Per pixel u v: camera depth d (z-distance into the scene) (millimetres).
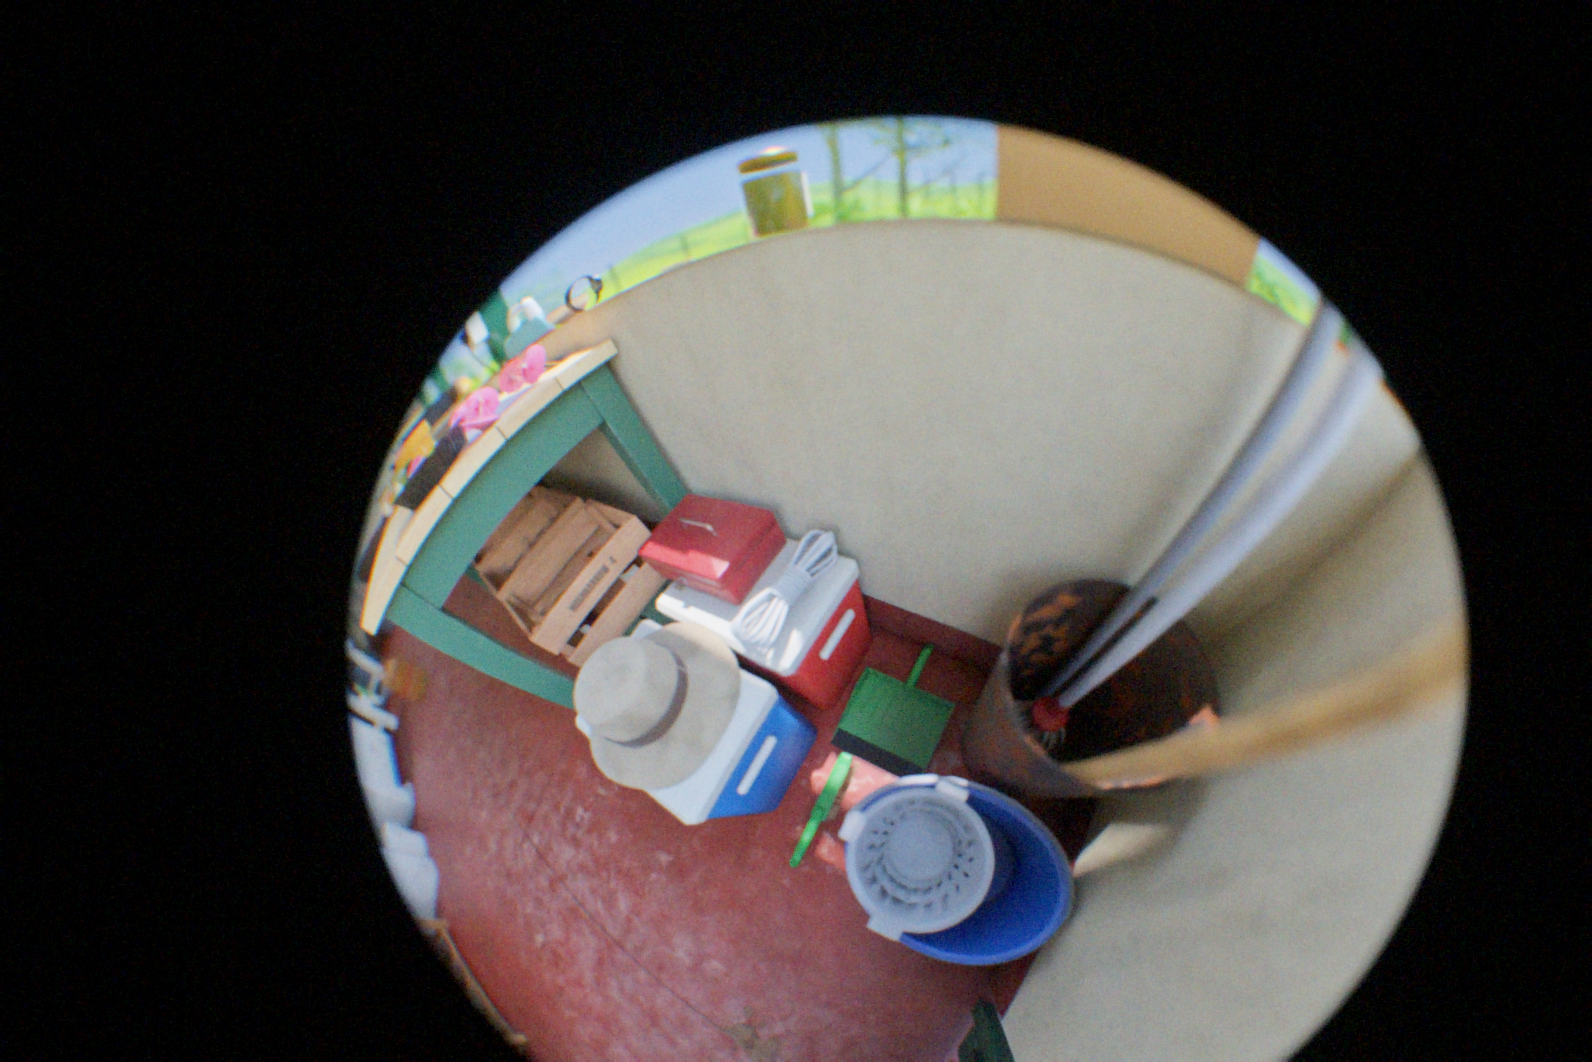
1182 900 281
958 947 467
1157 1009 211
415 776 801
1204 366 182
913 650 939
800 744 760
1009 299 211
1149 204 86
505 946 558
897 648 944
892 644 950
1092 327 204
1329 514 202
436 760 841
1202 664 357
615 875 709
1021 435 329
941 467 414
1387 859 88
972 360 277
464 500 283
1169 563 312
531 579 708
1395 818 95
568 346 377
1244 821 255
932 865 584
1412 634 116
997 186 119
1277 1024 89
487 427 288
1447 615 77
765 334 317
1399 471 112
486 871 669
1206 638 440
